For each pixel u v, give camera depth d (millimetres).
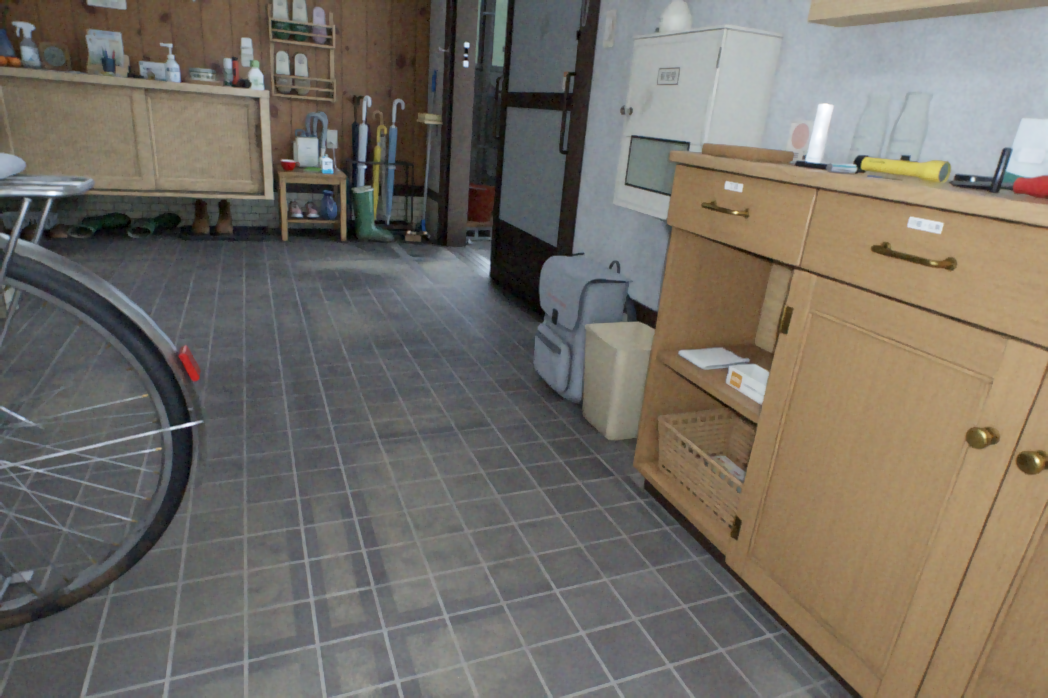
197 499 1462
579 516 1526
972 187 932
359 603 1203
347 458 1682
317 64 4159
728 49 1476
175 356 997
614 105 2230
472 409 2019
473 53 3942
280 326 2583
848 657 1039
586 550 1409
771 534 1191
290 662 1065
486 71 5099
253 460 1635
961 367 846
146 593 1181
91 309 927
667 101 1664
